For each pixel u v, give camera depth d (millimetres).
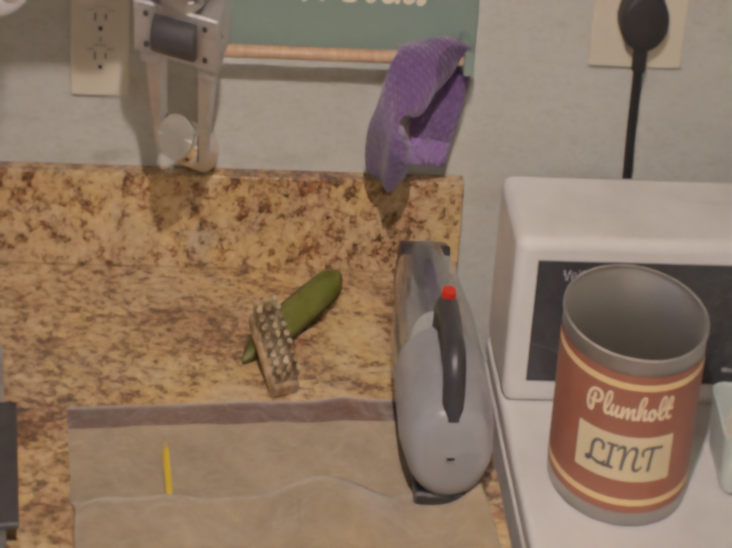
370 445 2222
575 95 2440
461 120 2439
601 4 2389
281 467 2182
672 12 2401
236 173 2425
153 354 2320
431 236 2476
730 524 2175
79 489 2124
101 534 2062
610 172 2486
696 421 2311
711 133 2478
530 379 2294
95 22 2336
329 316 2408
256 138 2423
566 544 2127
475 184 2476
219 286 2436
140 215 2427
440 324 2138
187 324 2371
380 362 2346
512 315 2264
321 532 2072
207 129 2240
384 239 2471
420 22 2367
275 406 2261
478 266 2522
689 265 2253
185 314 2386
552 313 2261
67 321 2355
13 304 2372
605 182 2329
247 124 2414
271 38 2357
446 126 2398
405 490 2170
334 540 2069
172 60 2372
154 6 2144
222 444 2204
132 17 2346
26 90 2370
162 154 2420
